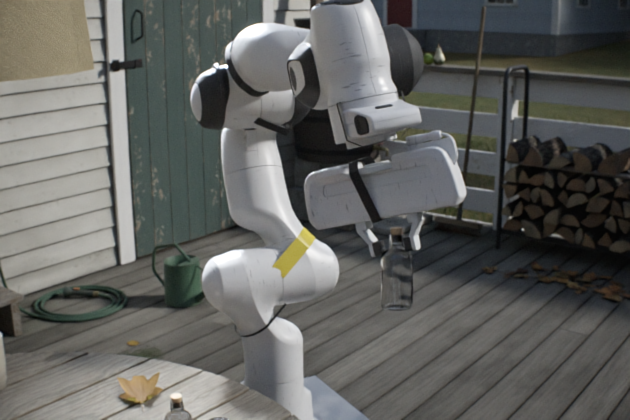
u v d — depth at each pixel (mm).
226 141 1469
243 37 1286
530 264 4173
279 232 1440
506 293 3767
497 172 4732
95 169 3999
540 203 4256
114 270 4114
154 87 4192
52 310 3565
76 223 3948
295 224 1452
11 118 3558
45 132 3711
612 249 3978
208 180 4630
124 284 3909
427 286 3873
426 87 4939
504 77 4204
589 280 3900
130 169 4162
